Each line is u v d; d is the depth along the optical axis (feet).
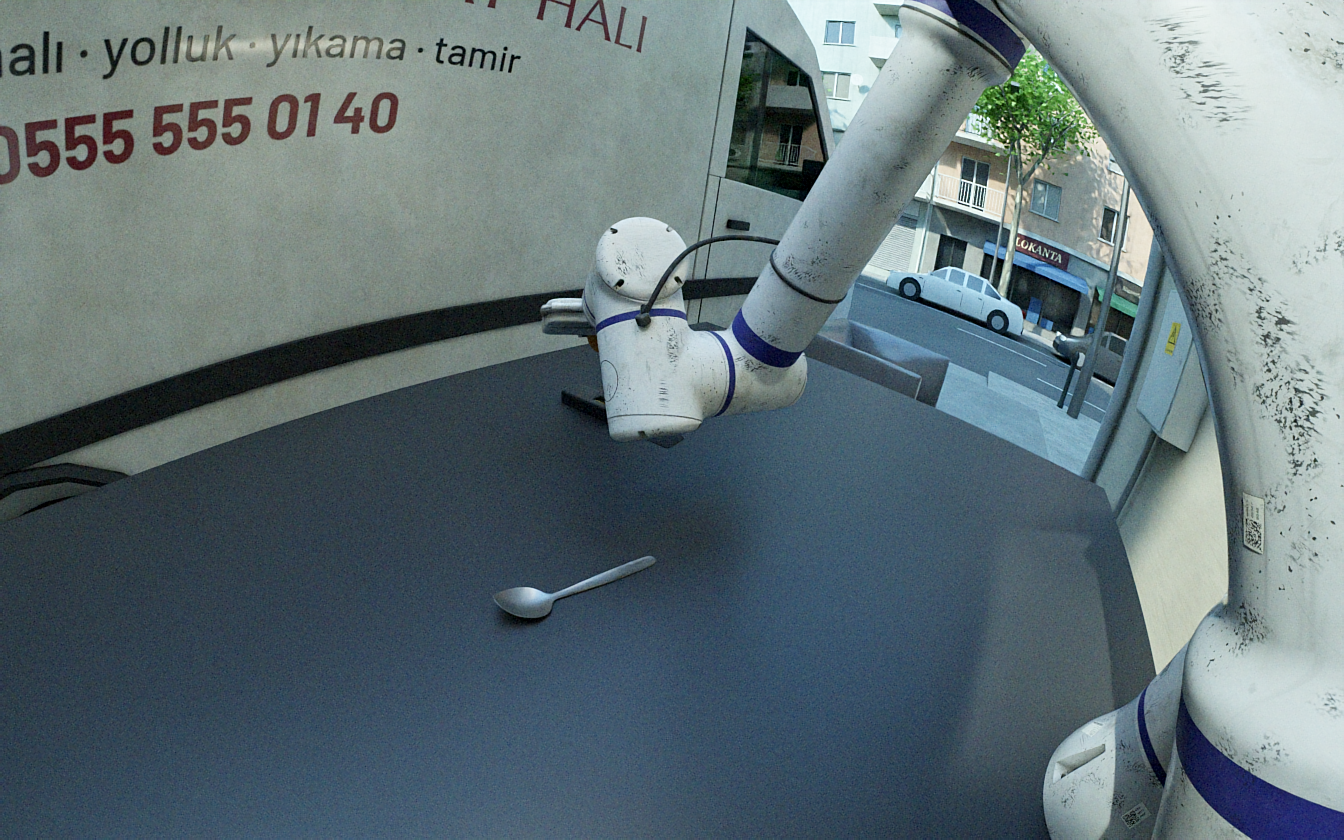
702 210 5.654
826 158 7.838
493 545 1.589
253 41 1.333
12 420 0.783
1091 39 0.245
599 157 4.097
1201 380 2.639
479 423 2.362
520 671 1.140
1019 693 1.090
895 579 1.668
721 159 5.483
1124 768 0.515
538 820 0.743
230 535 1.214
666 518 1.892
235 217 1.847
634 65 3.825
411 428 2.205
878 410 3.319
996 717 1.019
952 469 2.603
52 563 0.617
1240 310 0.195
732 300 6.959
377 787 0.689
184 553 1.032
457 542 1.561
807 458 2.502
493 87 2.928
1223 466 0.266
